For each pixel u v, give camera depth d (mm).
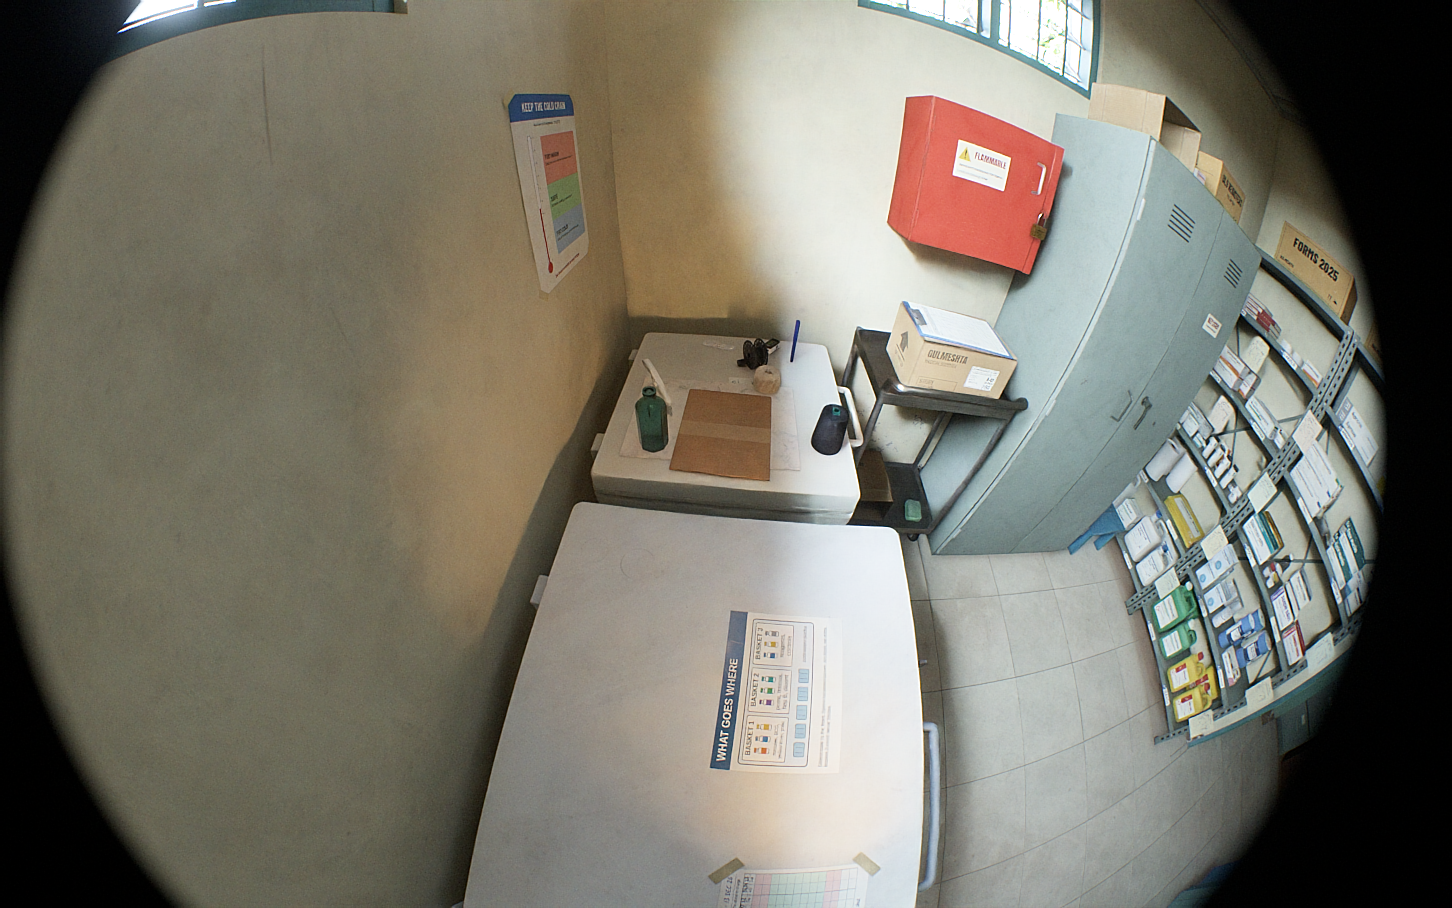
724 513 879
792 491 808
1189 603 716
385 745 311
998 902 383
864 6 558
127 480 73
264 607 198
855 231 1067
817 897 263
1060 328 802
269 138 136
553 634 575
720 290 1293
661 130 926
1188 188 272
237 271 158
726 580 648
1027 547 1408
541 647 557
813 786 396
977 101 659
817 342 1382
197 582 130
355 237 284
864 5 556
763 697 502
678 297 1333
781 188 1013
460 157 407
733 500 843
